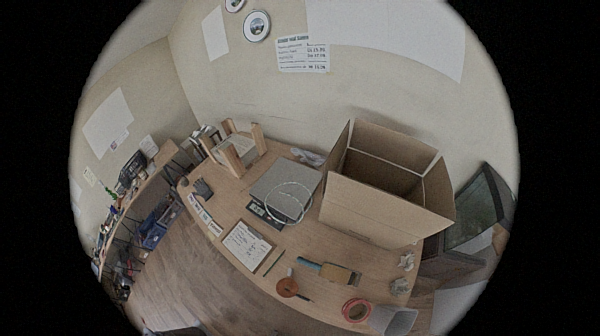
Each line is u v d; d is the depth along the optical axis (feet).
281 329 1.814
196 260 3.253
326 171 1.101
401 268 1.120
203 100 4.227
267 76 2.228
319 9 0.895
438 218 0.544
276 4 0.982
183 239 3.770
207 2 0.911
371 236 1.320
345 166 2.036
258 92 2.652
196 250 3.526
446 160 1.250
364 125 1.425
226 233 1.800
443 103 0.866
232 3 1.001
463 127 0.762
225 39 1.818
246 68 2.282
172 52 2.809
